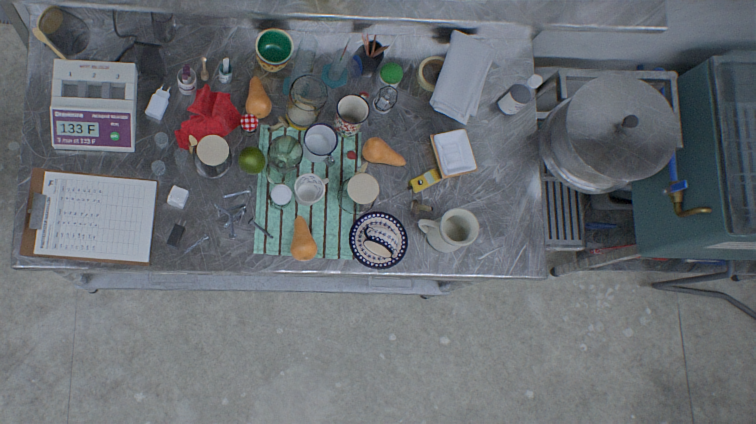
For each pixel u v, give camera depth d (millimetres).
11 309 2493
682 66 2131
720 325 2717
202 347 2525
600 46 1995
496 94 1860
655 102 1708
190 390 2491
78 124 1683
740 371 2688
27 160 1713
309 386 2532
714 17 1846
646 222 2105
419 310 2624
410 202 1780
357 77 1835
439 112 1836
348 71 1836
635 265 2533
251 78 1808
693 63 2112
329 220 1747
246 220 1732
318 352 2559
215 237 1716
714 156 1840
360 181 1658
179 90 1784
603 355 2653
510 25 1325
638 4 1350
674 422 2627
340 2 1297
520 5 1329
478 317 2639
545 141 1791
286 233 1731
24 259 1665
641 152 1676
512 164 1825
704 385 2665
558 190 2321
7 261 2524
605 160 1667
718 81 1856
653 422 2620
